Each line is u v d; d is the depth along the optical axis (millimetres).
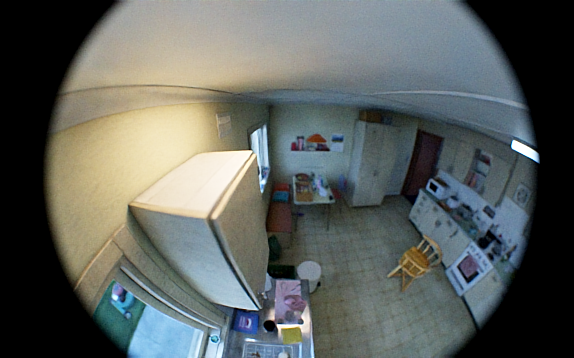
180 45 136
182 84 383
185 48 151
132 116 262
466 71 105
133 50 86
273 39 183
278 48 224
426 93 360
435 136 2458
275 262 2238
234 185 394
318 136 2157
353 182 3323
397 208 3358
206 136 728
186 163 528
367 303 1453
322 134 3235
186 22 87
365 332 1064
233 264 349
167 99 390
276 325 760
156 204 277
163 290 301
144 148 329
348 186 3642
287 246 2515
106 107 161
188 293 436
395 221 2937
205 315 472
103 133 173
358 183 3153
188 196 318
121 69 111
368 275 1880
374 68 291
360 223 3015
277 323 797
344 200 3835
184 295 393
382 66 261
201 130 672
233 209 366
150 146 354
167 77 261
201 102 637
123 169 250
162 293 299
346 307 1460
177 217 262
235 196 385
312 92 1098
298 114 3048
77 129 94
